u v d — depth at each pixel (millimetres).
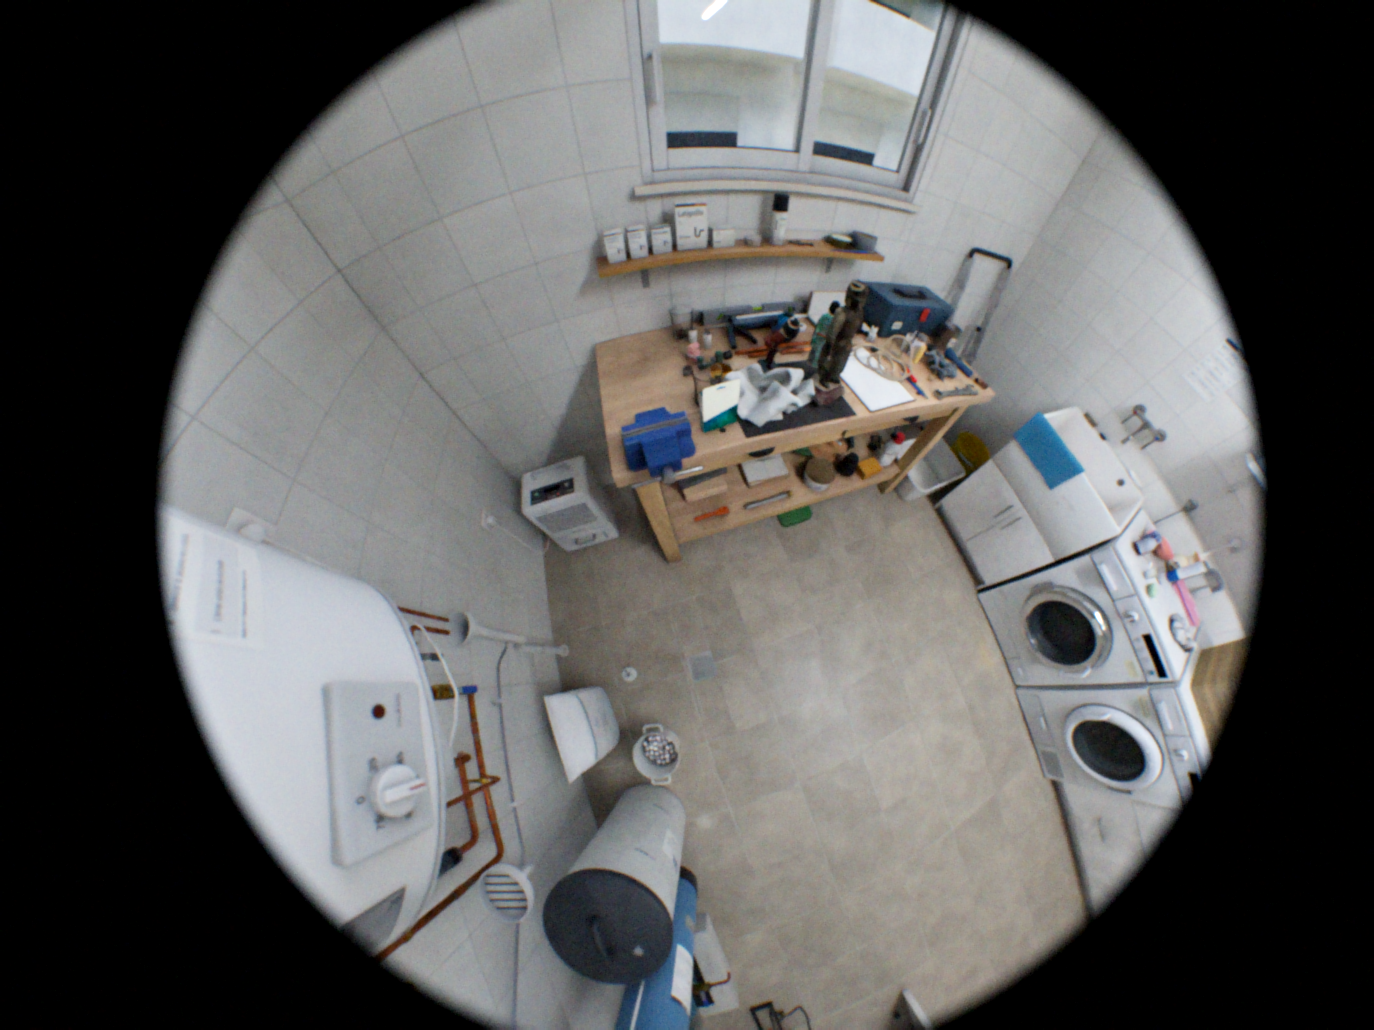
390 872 91
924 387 870
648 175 539
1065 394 996
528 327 797
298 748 77
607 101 360
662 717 1174
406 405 670
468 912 292
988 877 696
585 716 915
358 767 104
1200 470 466
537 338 842
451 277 563
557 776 877
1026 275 948
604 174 505
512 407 1031
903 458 1429
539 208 521
